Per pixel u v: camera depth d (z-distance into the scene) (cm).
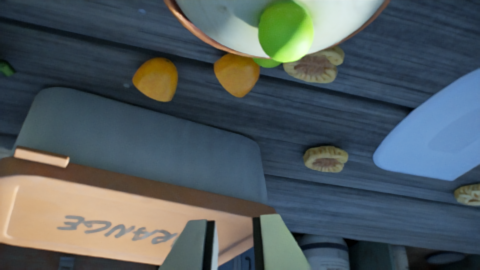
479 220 48.7
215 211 28.3
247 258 228.7
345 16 12.7
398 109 31.6
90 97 28.8
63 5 23.2
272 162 37.5
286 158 37.0
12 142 34.8
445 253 270.2
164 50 26.0
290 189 42.0
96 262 201.6
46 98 27.7
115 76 28.0
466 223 49.5
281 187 41.6
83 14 23.7
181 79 28.3
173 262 9.4
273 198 43.7
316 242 251.7
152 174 27.9
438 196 43.4
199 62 27.8
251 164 32.2
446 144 34.7
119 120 28.9
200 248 9.9
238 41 13.5
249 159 32.3
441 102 30.0
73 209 28.2
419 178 40.1
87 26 24.4
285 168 38.4
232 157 31.7
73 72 27.7
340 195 43.2
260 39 11.9
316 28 12.7
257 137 34.2
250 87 25.5
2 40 25.3
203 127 31.9
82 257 200.7
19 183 24.7
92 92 29.4
